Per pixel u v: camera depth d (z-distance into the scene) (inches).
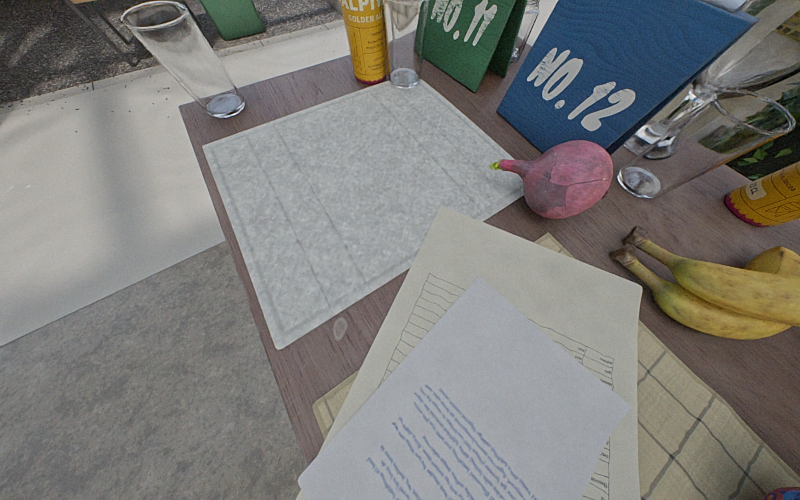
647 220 9.00
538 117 9.97
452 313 7.04
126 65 58.21
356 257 7.80
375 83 12.31
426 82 12.60
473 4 10.30
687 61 6.21
